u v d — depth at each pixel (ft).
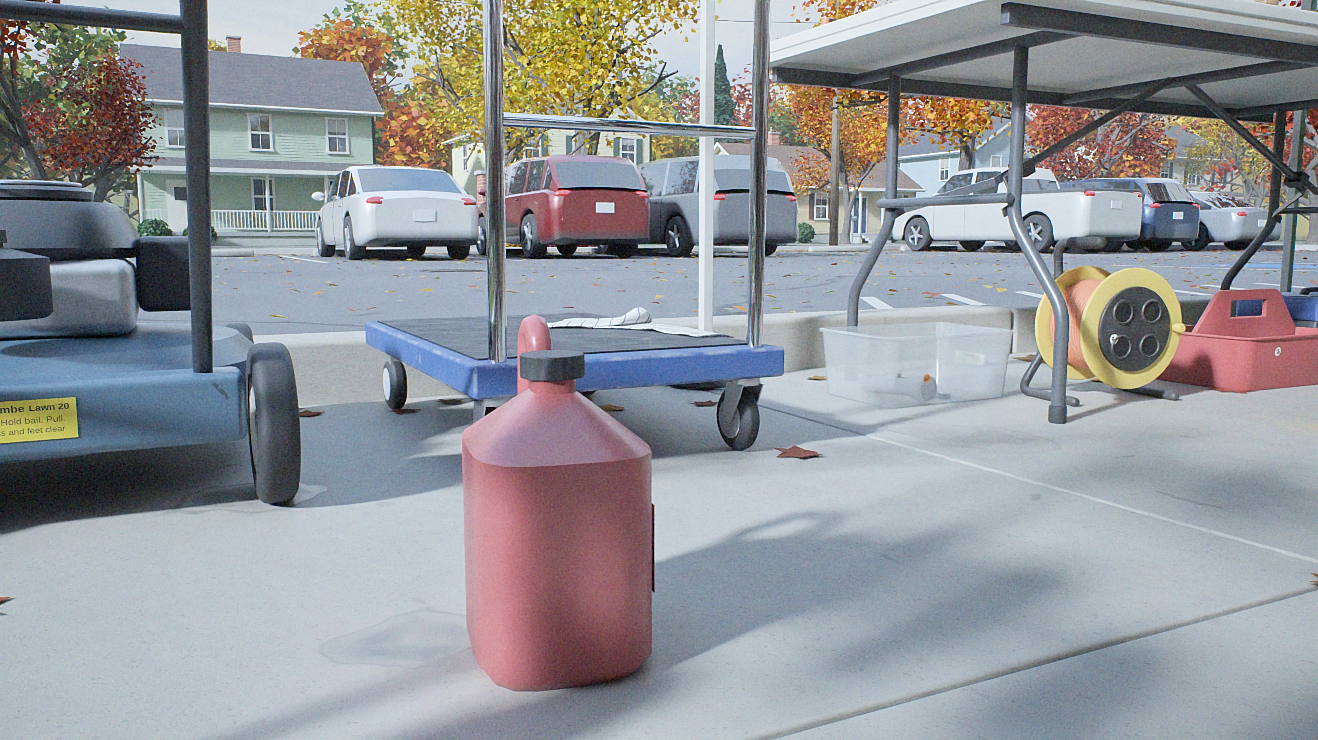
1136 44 6.401
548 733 2.123
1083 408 6.144
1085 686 2.347
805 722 2.182
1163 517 3.770
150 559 3.274
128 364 3.858
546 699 2.278
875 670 2.431
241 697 2.292
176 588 3.004
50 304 3.753
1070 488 4.190
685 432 5.390
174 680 2.381
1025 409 6.109
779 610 2.820
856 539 3.482
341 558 3.280
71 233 4.074
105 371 3.780
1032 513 3.811
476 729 2.141
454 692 2.314
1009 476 4.443
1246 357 6.749
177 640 2.617
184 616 2.782
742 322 7.696
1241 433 5.365
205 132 3.018
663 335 5.211
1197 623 2.732
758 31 4.527
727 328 7.626
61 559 3.277
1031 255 5.733
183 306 4.486
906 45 6.410
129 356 3.886
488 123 4.008
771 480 4.326
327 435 5.315
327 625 2.715
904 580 3.067
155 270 4.415
